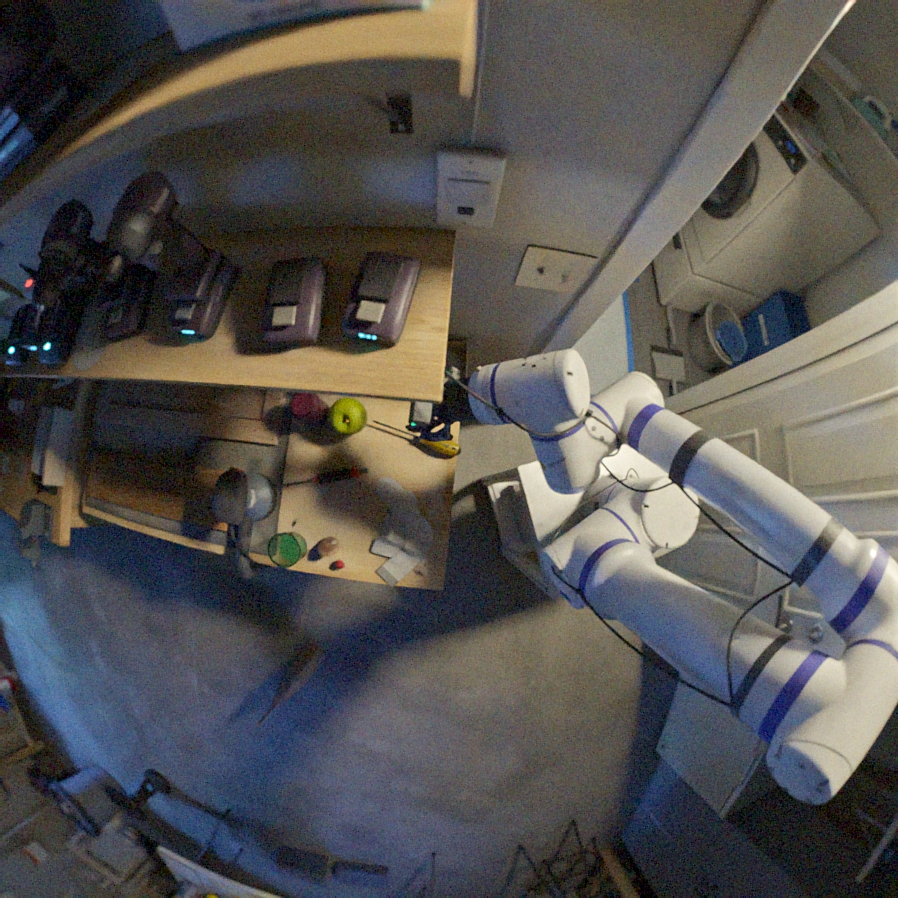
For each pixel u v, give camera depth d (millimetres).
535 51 201
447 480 850
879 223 528
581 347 1791
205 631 1544
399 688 1505
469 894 1121
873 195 488
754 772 609
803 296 1252
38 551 706
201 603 1572
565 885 1094
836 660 153
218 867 1076
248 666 1515
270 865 1160
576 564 625
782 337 1292
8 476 790
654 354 1784
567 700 1477
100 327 468
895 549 306
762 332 1450
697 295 1642
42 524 740
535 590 1588
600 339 1800
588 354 1784
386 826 1317
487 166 341
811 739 101
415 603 1583
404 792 1378
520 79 237
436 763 1419
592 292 570
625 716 1442
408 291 429
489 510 1657
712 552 1096
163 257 491
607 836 1228
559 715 1462
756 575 845
